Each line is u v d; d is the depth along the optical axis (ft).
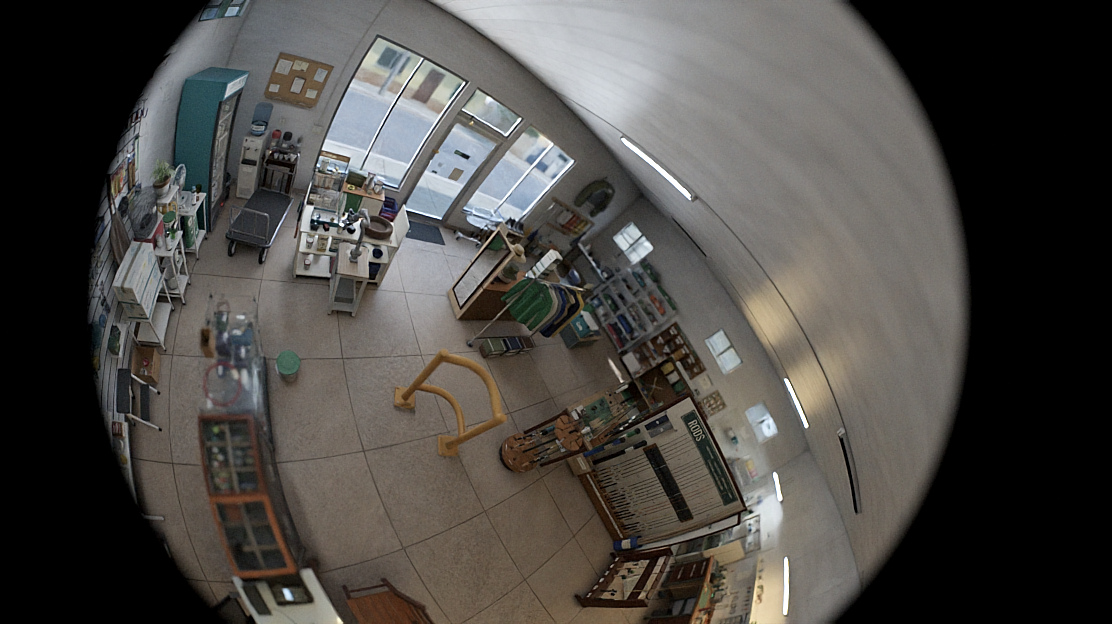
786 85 1.022
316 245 7.790
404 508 5.977
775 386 15.137
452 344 11.762
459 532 6.432
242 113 4.672
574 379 16.411
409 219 15.206
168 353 2.578
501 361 13.204
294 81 5.343
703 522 7.289
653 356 21.691
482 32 7.335
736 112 2.122
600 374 19.002
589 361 19.111
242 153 5.511
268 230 6.810
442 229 17.029
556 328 13.718
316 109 7.114
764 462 14.435
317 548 3.403
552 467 10.776
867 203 0.924
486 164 14.723
